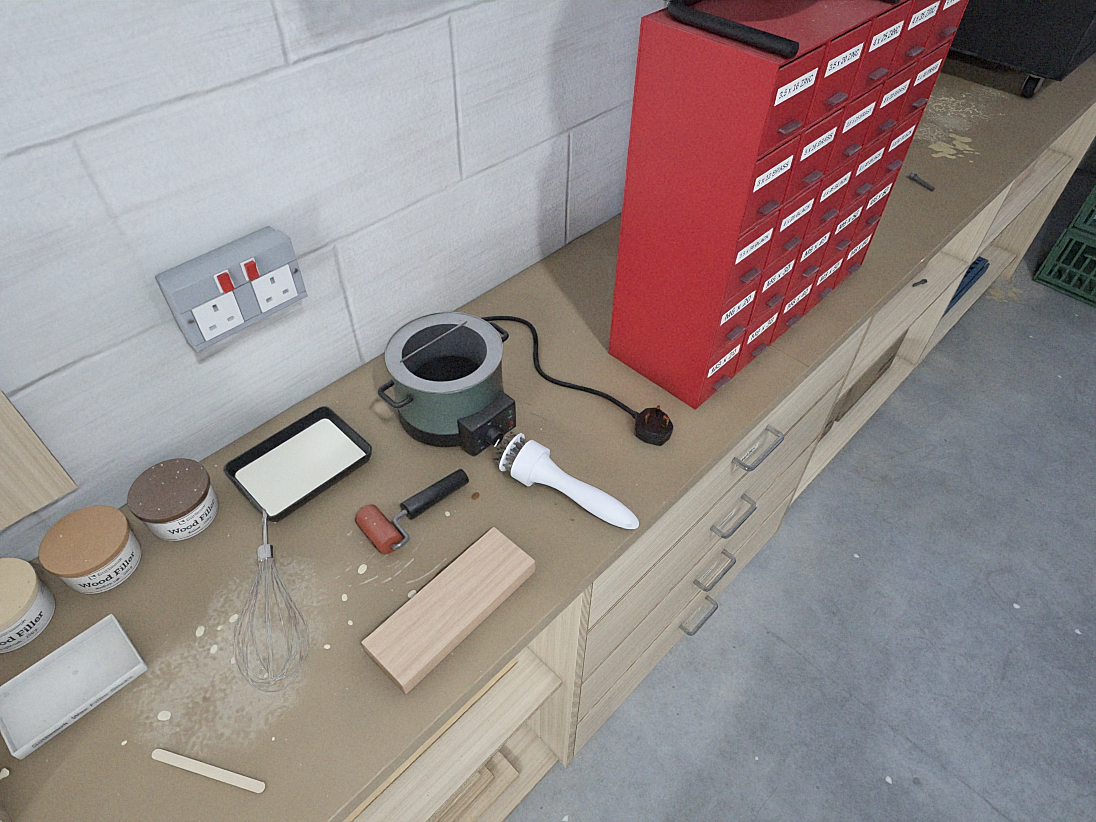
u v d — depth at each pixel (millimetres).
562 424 1015
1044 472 2111
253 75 747
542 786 1514
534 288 1226
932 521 1987
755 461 1109
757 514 1514
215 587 835
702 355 967
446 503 920
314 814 676
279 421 1011
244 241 827
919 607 1809
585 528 898
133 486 863
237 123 761
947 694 1660
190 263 797
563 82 1088
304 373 1018
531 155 1123
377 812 1033
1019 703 1648
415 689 757
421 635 773
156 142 712
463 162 1026
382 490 933
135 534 882
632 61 1181
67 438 809
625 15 1110
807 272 1067
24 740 715
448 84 934
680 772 1537
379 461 965
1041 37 1642
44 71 617
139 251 757
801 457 1536
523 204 1171
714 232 841
